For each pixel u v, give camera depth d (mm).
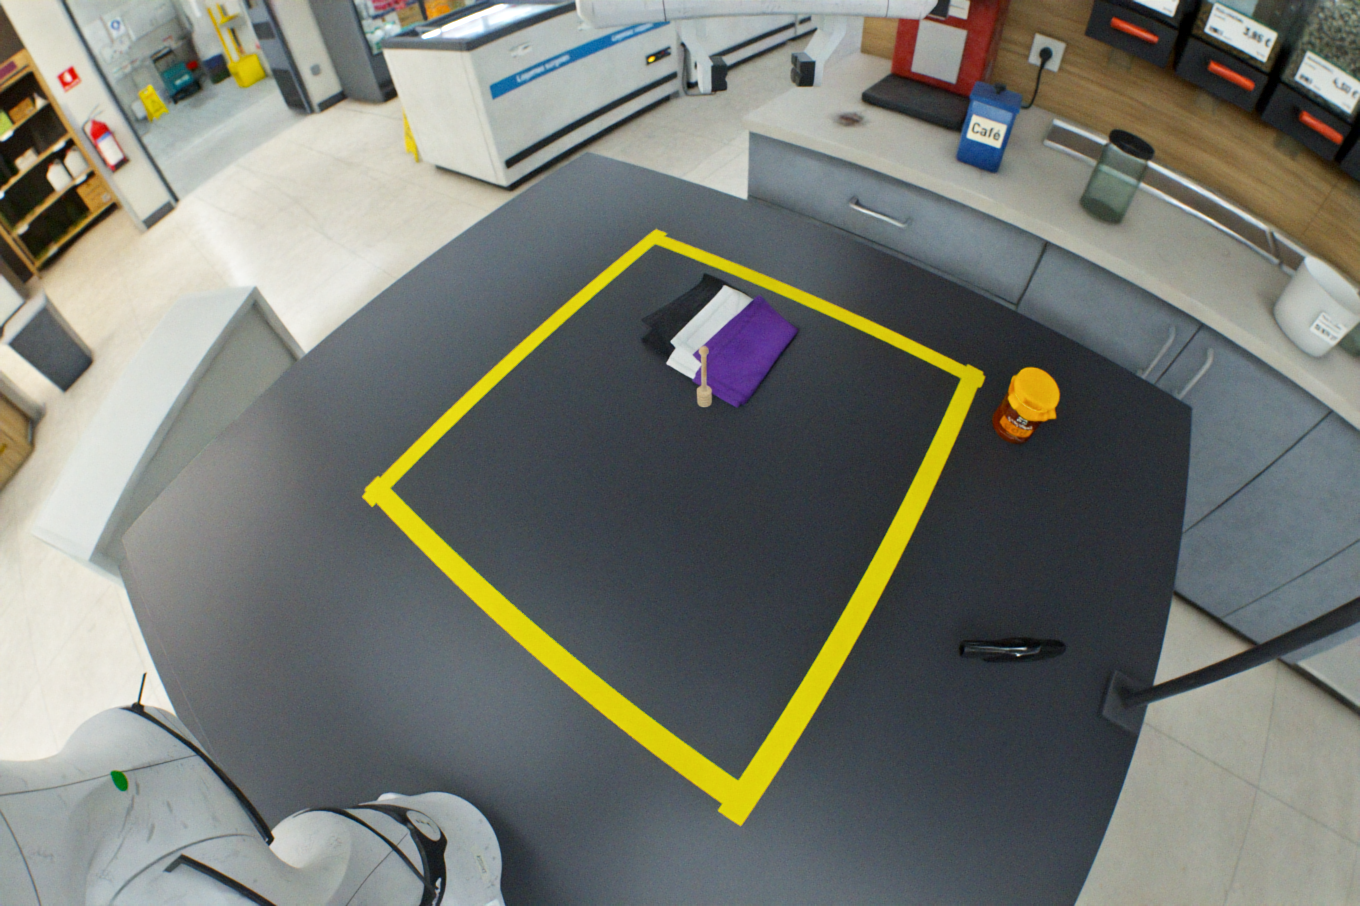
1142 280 791
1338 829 743
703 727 528
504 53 2110
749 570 626
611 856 454
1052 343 811
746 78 3465
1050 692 512
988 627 564
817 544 640
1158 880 850
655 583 623
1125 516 625
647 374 804
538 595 619
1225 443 864
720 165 2687
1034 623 560
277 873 195
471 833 437
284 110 4315
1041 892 390
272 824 452
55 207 3245
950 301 873
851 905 413
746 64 3656
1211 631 1201
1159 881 848
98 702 1182
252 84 5533
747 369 784
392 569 641
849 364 798
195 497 715
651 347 831
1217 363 786
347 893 230
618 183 1130
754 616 594
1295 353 662
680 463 714
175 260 2760
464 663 573
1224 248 838
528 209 1093
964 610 578
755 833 463
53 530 727
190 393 964
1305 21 495
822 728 519
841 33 255
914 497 667
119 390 948
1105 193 933
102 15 5068
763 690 547
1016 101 844
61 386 2083
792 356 811
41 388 2184
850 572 617
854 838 452
